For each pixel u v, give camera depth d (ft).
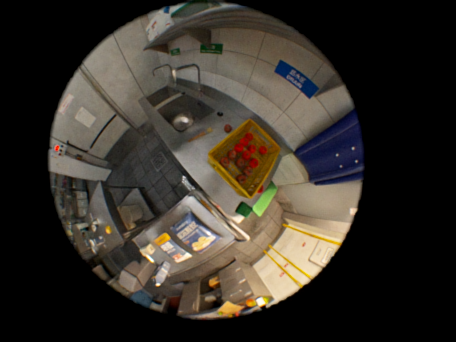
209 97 2.228
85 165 1.649
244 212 1.192
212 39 0.546
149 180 4.096
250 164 1.389
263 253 2.412
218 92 1.819
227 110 2.019
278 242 2.341
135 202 3.001
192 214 1.422
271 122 1.385
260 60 0.554
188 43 0.781
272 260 1.537
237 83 1.289
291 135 1.125
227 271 1.738
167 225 1.360
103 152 2.580
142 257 1.948
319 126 0.477
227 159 1.354
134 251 2.254
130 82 1.775
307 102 0.474
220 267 2.360
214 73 1.412
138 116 3.614
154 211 3.552
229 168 1.473
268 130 1.533
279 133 1.375
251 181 1.438
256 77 0.890
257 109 1.454
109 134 2.466
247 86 1.194
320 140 0.501
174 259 0.981
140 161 4.451
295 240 1.513
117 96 1.758
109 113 1.845
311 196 1.319
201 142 1.678
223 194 1.370
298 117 0.781
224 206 1.303
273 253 1.919
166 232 1.298
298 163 1.263
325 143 0.433
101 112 1.433
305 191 1.563
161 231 1.294
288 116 0.957
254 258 2.437
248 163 1.506
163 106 2.177
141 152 4.646
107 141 2.547
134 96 2.517
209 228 1.376
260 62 0.587
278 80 0.638
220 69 1.213
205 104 2.130
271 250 2.209
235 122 1.877
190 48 0.931
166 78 2.890
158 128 1.813
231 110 2.027
